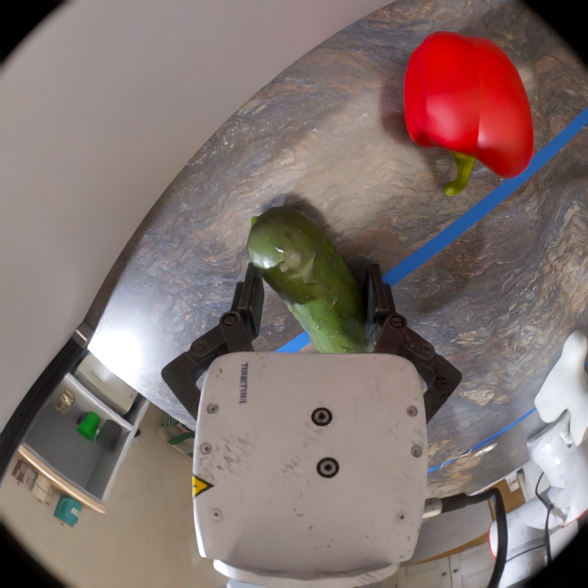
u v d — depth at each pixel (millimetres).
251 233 162
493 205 173
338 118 157
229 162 175
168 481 1180
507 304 214
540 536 185
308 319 177
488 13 90
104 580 481
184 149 146
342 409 107
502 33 98
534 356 243
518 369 253
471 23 102
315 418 104
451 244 192
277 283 167
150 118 82
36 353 145
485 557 954
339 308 171
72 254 113
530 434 334
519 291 206
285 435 100
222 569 63
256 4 55
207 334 154
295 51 122
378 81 142
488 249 191
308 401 111
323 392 114
